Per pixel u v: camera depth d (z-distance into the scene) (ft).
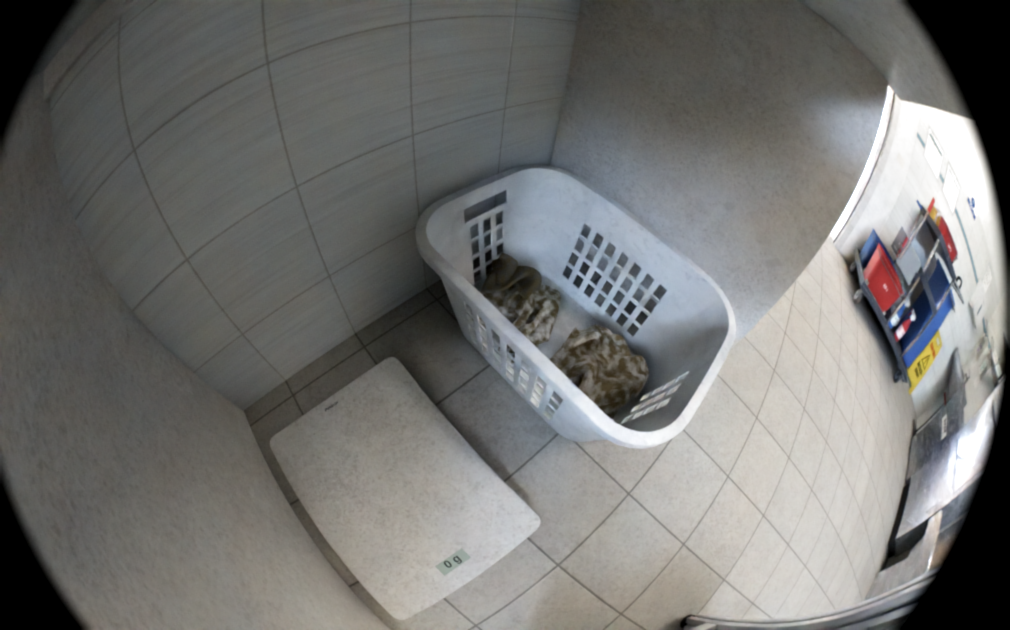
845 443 1.857
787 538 1.424
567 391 1.344
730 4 0.747
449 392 2.227
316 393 2.121
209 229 1.091
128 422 0.539
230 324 1.492
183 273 1.081
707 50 1.112
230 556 0.675
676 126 1.620
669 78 1.438
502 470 1.954
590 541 1.688
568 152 2.428
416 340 2.426
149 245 0.836
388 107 1.385
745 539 1.542
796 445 1.967
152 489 0.486
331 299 2.013
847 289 3.449
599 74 1.785
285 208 1.368
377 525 1.598
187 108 0.648
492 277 2.464
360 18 0.913
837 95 0.560
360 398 2.044
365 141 1.443
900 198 1.687
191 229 1.006
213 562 0.543
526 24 1.436
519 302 2.354
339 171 1.461
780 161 1.170
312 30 0.820
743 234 1.636
